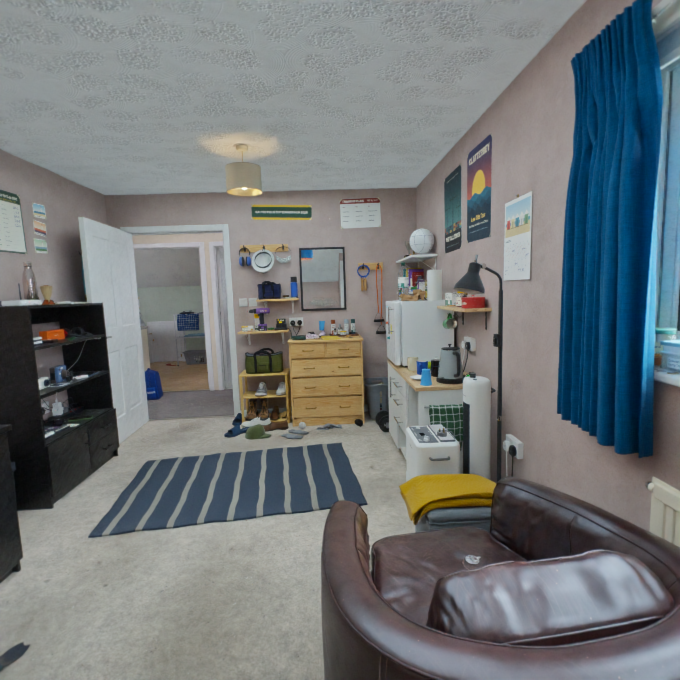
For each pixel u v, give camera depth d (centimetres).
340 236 445.9
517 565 89.3
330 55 191.2
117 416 386.7
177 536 235.9
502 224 239.0
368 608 86.8
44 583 200.3
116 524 249.1
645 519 139.6
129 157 318.5
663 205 142.0
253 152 317.8
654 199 122.3
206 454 356.9
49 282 337.5
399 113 256.7
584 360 151.5
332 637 93.9
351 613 87.0
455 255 323.7
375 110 250.6
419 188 428.7
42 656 159.1
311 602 182.0
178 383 656.2
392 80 215.7
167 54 186.1
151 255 796.3
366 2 156.6
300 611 177.1
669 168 139.5
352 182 415.1
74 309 343.8
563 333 163.5
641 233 127.9
